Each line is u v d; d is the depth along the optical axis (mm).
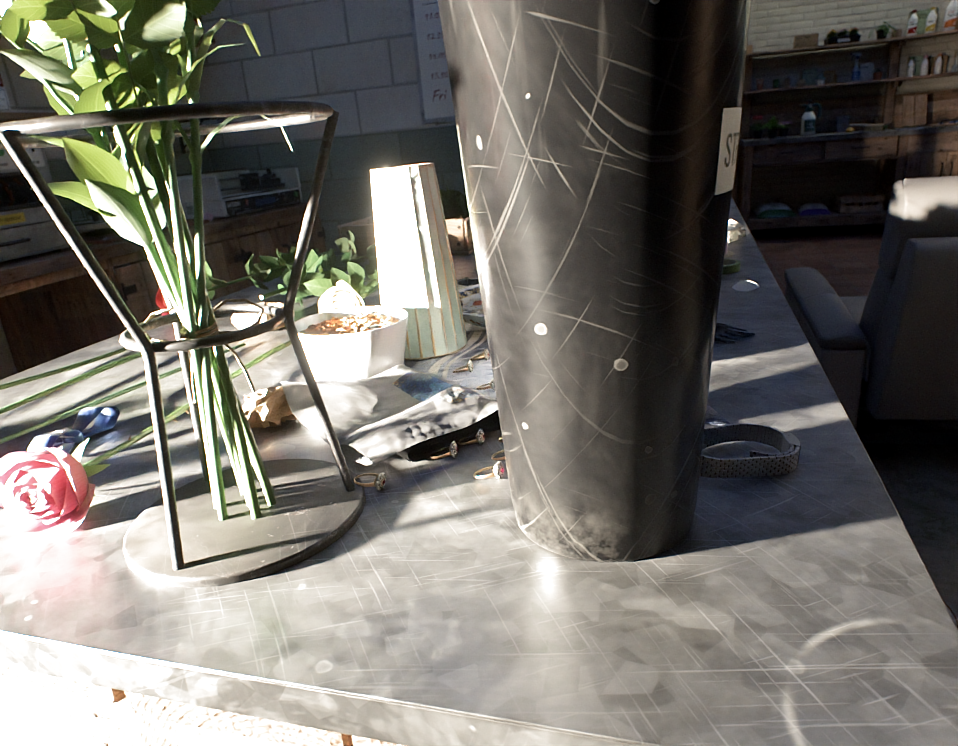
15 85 2573
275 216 3165
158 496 487
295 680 303
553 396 329
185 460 542
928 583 326
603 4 255
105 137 359
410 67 3184
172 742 418
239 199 3021
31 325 2482
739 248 1200
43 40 339
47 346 2497
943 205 1774
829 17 6206
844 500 402
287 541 400
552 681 289
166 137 345
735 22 276
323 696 299
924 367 1922
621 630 315
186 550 401
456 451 498
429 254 711
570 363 318
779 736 254
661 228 291
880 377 2012
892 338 1911
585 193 284
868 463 441
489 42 278
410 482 470
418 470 487
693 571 351
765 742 252
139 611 361
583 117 272
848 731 253
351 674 303
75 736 448
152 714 345
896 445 2369
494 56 279
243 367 435
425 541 398
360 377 656
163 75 334
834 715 260
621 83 265
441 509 431
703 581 343
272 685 306
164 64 333
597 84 266
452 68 309
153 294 2457
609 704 275
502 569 366
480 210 321
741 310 816
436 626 328
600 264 295
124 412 665
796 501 406
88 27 308
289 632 334
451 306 740
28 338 2510
